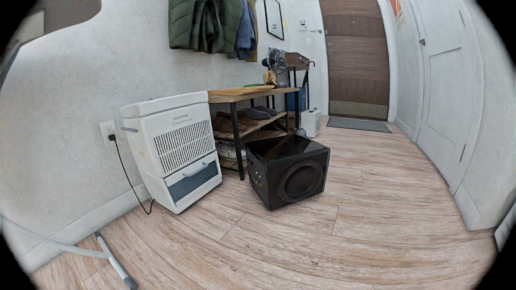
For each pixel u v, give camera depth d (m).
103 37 0.377
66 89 0.320
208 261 0.407
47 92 0.244
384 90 1.740
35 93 0.193
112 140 0.512
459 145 0.448
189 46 0.700
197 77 0.904
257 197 0.726
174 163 0.573
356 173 0.827
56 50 0.212
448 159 0.552
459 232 0.232
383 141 1.234
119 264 0.321
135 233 0.484
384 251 0.346
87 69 0.376
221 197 0.736
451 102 0.518
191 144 0.634
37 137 0.234
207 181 0.743
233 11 0.735
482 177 0.223
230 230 0.543
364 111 1.998
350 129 1.618
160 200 0.629
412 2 0.513
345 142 1.278
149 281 0.294
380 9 1.203
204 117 0.675
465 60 0.269
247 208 0.658
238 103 1.298
